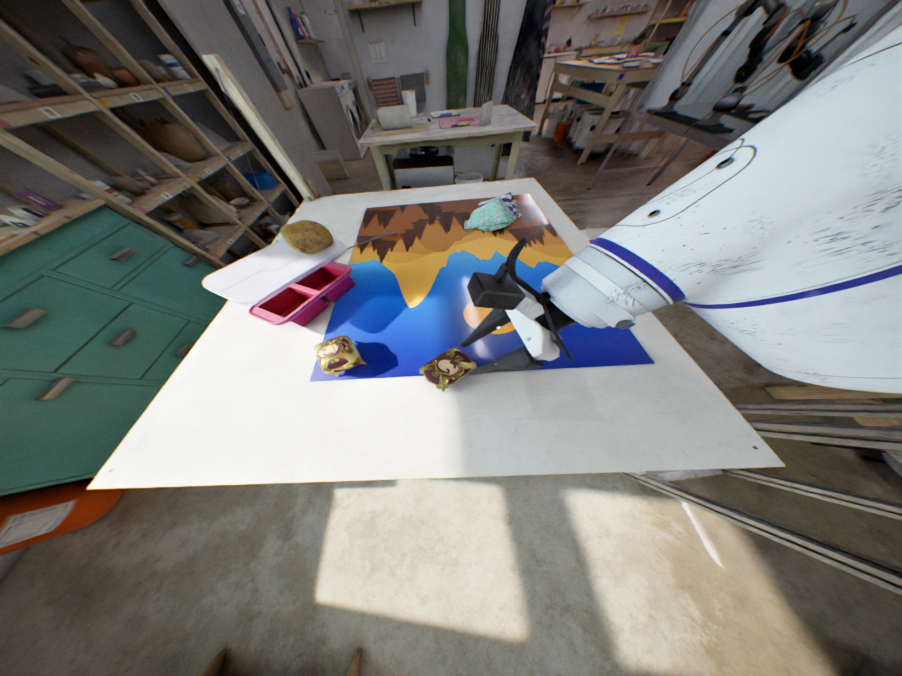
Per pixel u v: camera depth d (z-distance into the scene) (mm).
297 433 354
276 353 455
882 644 606
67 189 1052
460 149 2457
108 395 851
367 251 660
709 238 107
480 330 297
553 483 872
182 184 1223
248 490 931
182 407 396
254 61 1742
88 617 741
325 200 926
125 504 931
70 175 846
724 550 732
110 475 336
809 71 1177
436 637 666
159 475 331
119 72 1048
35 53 797
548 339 198
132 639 705
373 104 2060
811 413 543
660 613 663
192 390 416
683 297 137
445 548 782
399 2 1490
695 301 149
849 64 83
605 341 414
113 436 852
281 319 437
